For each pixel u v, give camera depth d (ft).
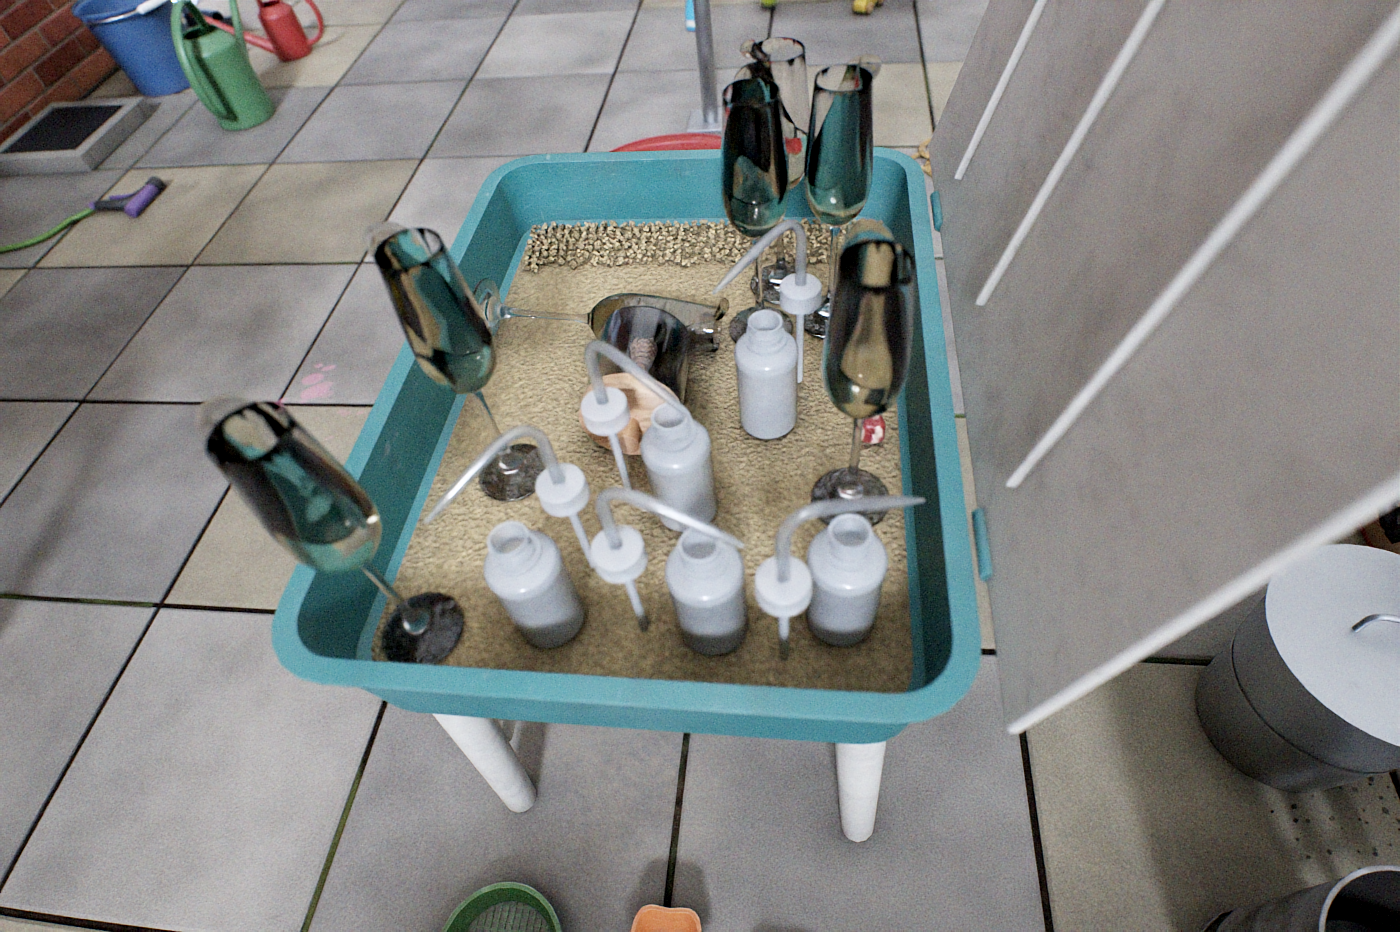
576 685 1.782
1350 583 2.756
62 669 3.927
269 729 3.642
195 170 6.991
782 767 3.356
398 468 2.417
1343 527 0.941
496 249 3.109
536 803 3.344
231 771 3.532
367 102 7.531
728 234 3.212
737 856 3.154
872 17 7.782
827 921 2.988
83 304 5.866
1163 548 1.247
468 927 3.060
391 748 3.542
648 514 2.411
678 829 3.254
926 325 2.415
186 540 4.375
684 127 6.722
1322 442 0.977
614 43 7.869
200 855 3.315
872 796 2.706
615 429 2.109
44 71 7.756
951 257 2.533
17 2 7.433
